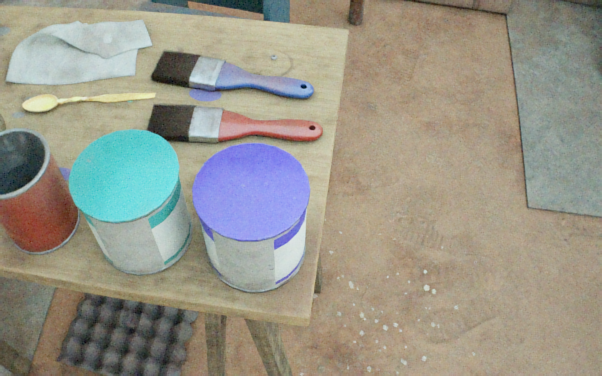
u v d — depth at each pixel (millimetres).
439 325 1444
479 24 2067
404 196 1651
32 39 855
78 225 692
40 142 621
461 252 1558
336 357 1396
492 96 1871
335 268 1525
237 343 1409
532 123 1804
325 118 791
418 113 1820
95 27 861
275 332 873
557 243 1578
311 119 789
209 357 925
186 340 1378
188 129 755
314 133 760
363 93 1859
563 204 1640
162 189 581
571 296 1490
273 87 802
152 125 760
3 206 584
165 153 605
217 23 892
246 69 838
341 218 1607
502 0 2045
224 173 593
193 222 699
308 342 1415
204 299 646
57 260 666
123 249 612
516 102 1861
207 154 754
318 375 1370
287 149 761
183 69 816
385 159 1719
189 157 751
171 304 660
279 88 800
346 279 1509
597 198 1654
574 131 1793
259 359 1388
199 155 753
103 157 601
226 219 564
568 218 1623
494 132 1788
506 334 1432
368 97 1850
